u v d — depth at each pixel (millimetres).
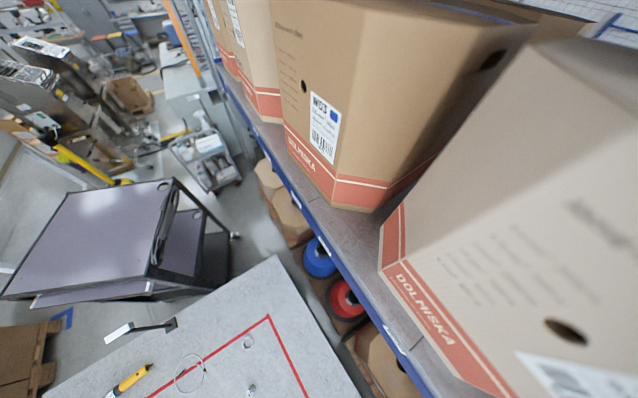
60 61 1601
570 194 92
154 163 2386
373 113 247
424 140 292
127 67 3941
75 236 752
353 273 403
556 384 138
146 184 941
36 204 1929
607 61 124
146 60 4356
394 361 933
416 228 264
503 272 146
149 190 919
